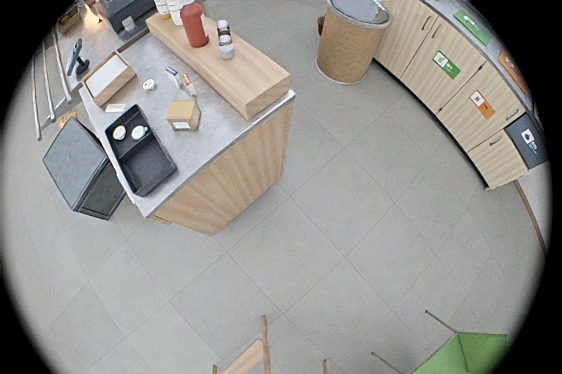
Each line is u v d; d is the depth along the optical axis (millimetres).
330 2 1183
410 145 1666
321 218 1551
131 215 1547
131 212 1551
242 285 1464
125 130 694
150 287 1449
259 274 1479
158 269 1475
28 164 1645
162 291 1445
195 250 1505
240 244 1516
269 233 1531
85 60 781
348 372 1331
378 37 1267
